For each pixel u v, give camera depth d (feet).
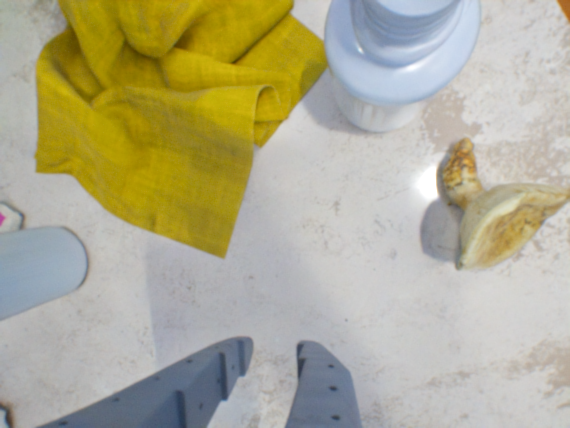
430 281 0.623
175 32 0.588
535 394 0.607
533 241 0.581
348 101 0.441
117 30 0.589
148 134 0.678
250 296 0.700
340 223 0.646
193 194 0.696
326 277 0.663
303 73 0.626
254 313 0.702
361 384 0.671
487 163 0.583
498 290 0.601
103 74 0.617
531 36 0.550
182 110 0.584
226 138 0.622
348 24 0.354
